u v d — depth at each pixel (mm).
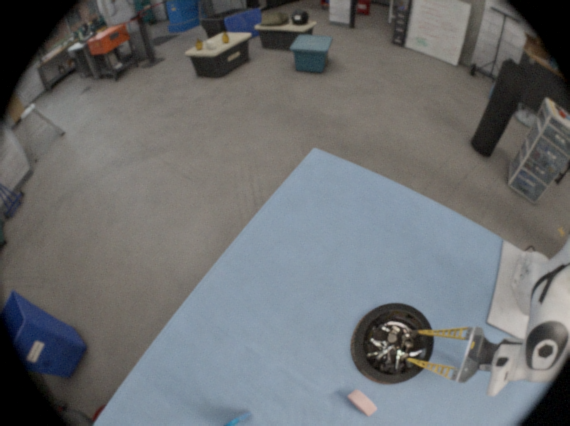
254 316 629
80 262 1596
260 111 2428
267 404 507
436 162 2007
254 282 678
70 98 3446
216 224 1745
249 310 637
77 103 3209
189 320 622
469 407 446
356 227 757
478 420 417
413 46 3448
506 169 1975
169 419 471
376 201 804
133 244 1677
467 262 675
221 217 1774
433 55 3357
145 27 3001
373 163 2001
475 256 683
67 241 1703
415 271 673
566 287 278
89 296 1450
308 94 2576
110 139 2409
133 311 1411
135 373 532
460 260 680
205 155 2120
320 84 2697
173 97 2746
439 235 729
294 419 485
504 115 1641
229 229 1720
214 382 535
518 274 611
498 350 356
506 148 2147
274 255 719
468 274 654
